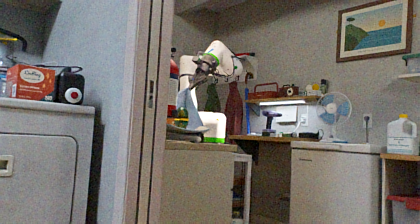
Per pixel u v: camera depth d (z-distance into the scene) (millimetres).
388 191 2376
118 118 1376
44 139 1303
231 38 4354
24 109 1268
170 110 1476
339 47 3209
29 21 2228
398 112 2798
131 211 1281
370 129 2950
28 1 2181
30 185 1273
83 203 1389
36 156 1286
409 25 2780
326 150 2587
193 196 1577
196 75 1935
